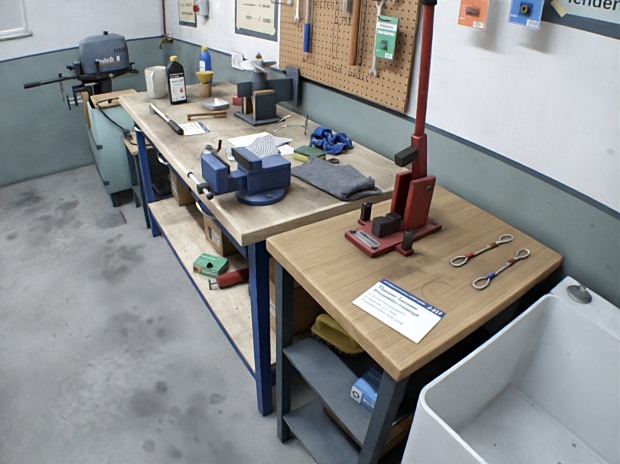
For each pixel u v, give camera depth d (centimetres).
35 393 143.9
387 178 124.8
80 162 333.7
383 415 74.3
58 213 266.7
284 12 163.6
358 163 133.6
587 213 86.0
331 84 151.8
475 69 101.4
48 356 161.6
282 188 111.4
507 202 105.2
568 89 81.5
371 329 70.4
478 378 79.8
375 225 92.1
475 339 115.2
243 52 209.6
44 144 306.6
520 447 84.0
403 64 119.3
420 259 89.1
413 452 68.4
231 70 227.9
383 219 91.9
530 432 87.4
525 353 94.3
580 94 79.4
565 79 81.3
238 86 158.5
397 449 119.2
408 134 129.5
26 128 290.9
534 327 90.0
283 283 97.3
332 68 148.5
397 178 91.8
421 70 76.6
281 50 174.0
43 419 134.5
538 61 85.6
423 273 84.8
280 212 103.5
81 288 202.7
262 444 138.6
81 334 175.5
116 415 142.1
